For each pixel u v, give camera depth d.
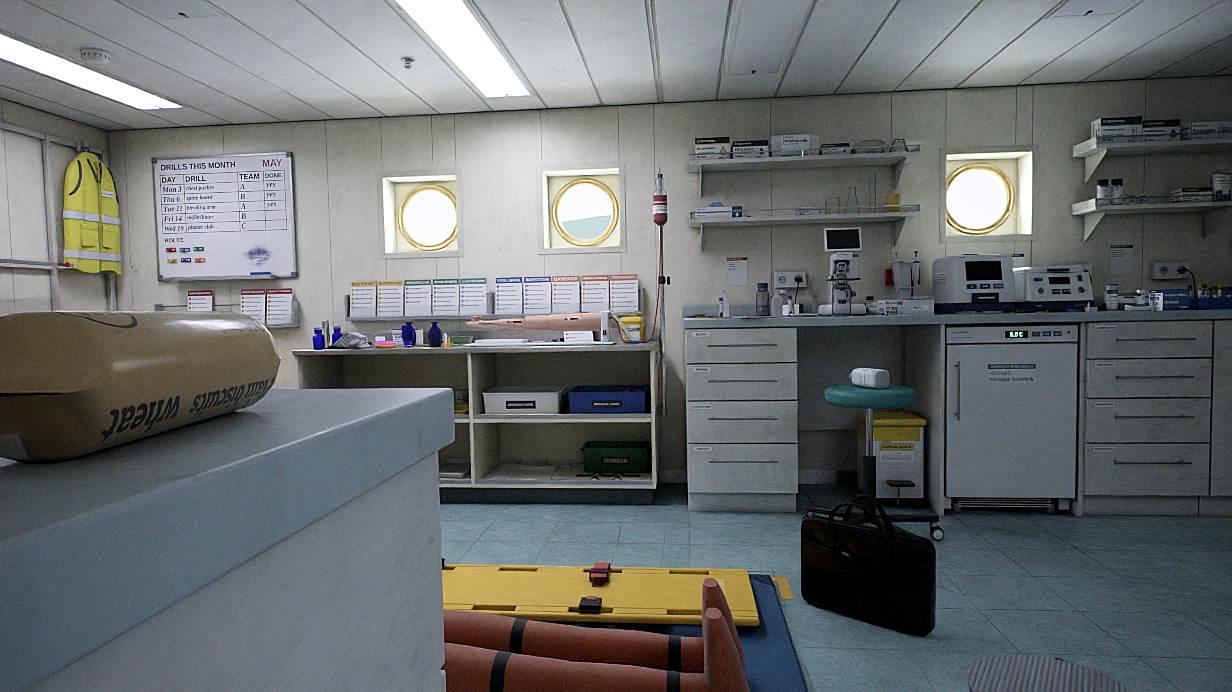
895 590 2.131
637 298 3.934
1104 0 2.668
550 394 3.628
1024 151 3.720
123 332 0.296
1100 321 3.170
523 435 4.061
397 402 0.450
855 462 3.899
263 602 0.307
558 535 3.118
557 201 4.118
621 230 3.957
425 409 0.473
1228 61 3.398
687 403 3.359
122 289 4.285
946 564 2.680
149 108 3.796
